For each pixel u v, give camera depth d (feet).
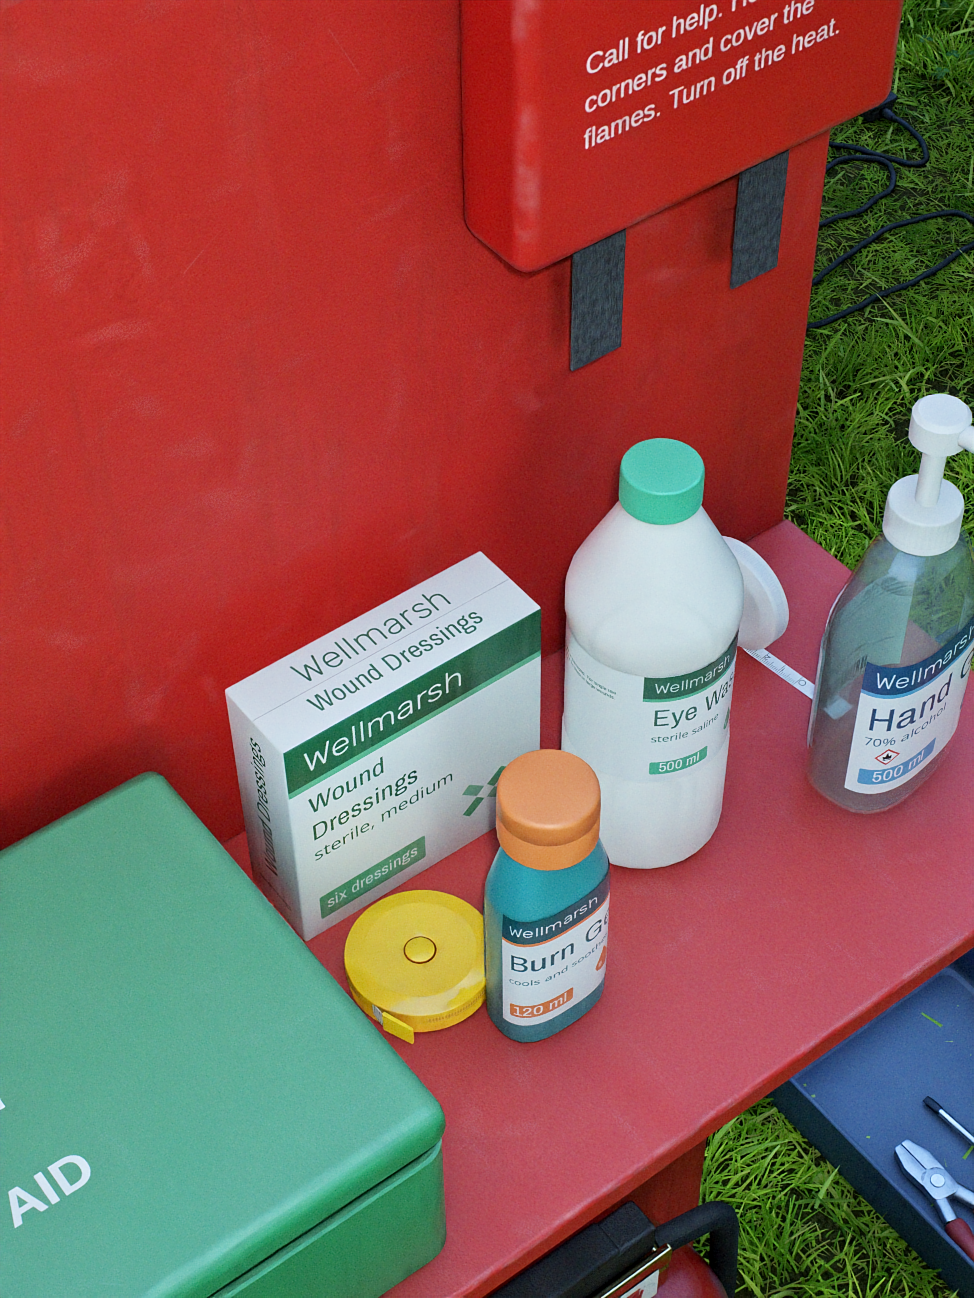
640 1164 2.708
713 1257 4.099
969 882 2.987
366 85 2.374
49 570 2.521
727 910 2.961
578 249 2.555
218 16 2.196
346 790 2.773
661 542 2.614
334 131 2.386
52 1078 2.427
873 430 7.408
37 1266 2.277
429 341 2.691
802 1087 5.491
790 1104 5.591
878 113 8.638
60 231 2.236
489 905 2.650
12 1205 2.323
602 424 3.017
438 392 2.759
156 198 2.288
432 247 2.593
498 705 2.873
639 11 2.372
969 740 3.155
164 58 2.186
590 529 3.152
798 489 7.264
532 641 2.832
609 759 2.842
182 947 2.543
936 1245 5.275
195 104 2.245
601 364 2.934
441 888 2.990
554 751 2.577
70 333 2.326
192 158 2.285
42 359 2.324
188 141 2.268
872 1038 5.833
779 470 3.374
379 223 2.514
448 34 2.404
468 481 2.907
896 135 8.590
